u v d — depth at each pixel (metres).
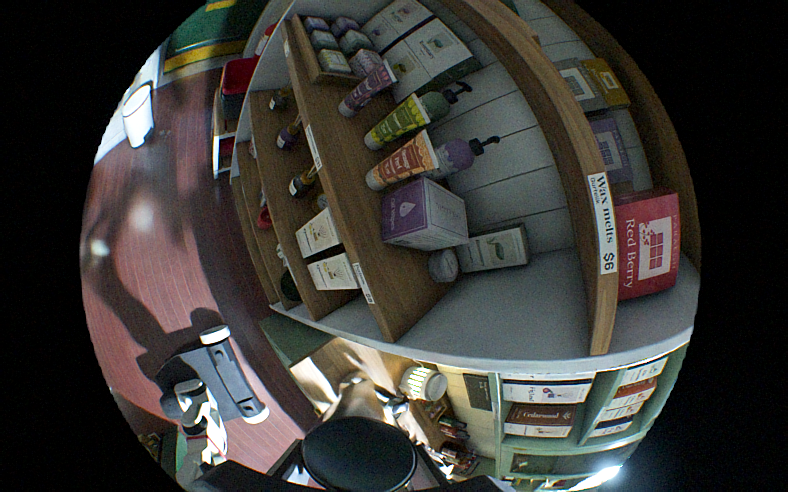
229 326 0.936
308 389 0.446
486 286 0.381
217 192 0.964
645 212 0.075
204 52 0.497
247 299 1.052
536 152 0.328
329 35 0.261
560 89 0.073
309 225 0.470
